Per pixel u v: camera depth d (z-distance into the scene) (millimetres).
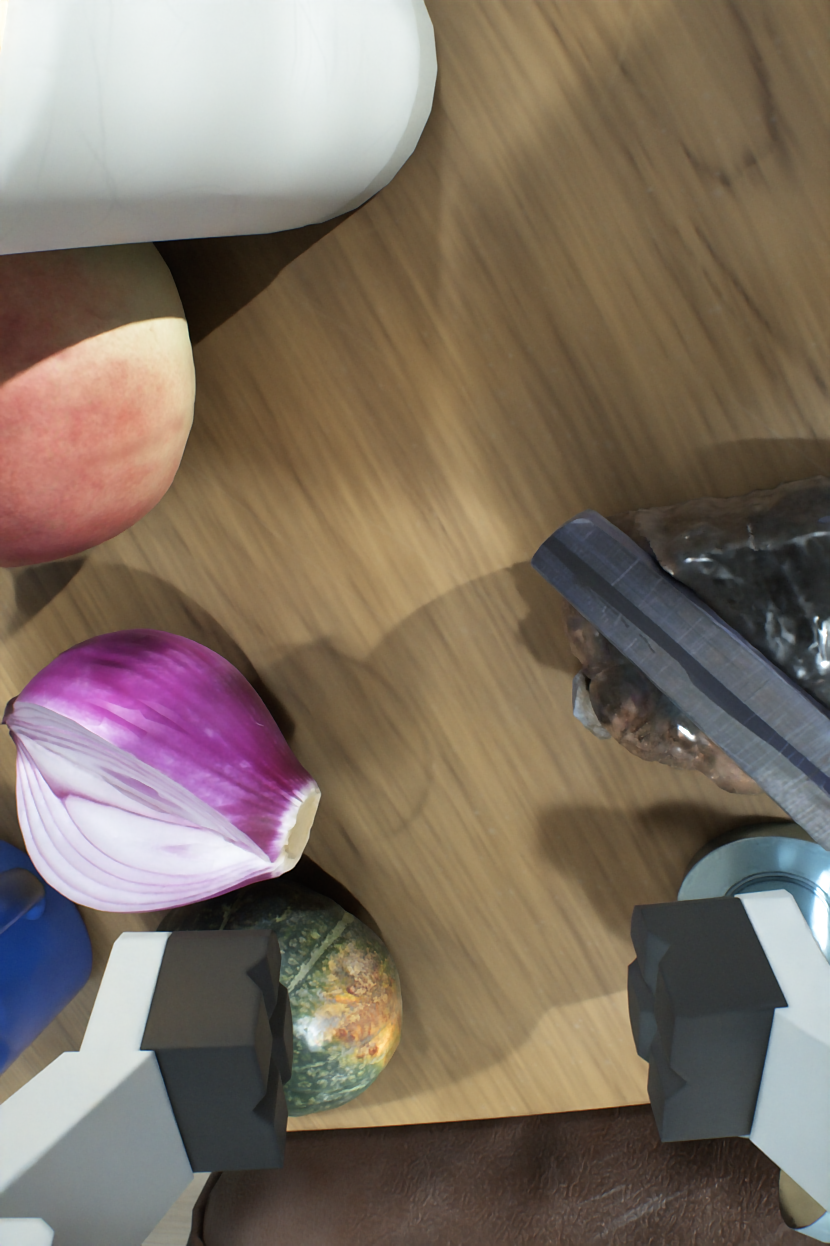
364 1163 368
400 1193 351
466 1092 307
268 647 267
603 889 259
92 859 243
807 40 172
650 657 188
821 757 183
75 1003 361
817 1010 80
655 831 248
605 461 217
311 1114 338
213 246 229
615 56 185
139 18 111
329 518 246
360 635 256
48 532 202
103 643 238
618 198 196
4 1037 297
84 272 187
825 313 190
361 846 282
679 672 187
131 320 193
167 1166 84
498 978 283
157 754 219
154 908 237
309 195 182
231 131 141
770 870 233
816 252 187
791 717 183
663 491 215
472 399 222
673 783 241
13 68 101
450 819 268
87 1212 76
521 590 236
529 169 199
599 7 182
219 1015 85
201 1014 85
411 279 217
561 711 244
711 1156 301
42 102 105
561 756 249
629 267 200
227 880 237
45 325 182
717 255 193
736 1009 82
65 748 246
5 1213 68
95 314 187
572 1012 279
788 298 192
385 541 243
